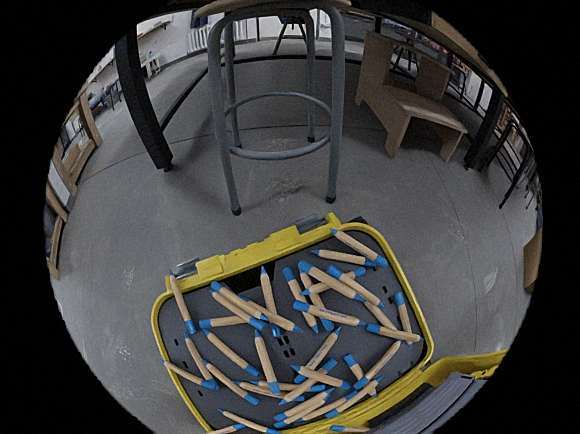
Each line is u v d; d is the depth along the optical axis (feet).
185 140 2.433
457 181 2.168
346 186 2.020
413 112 1.603
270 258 1.169
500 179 2.424
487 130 1.435
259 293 1.101
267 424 0.667
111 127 3.333
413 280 1.551
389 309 1.042
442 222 1.836
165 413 0.754
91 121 2.136
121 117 3.515
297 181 2.040
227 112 1.584
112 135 3.008
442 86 1.725
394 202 1.942
